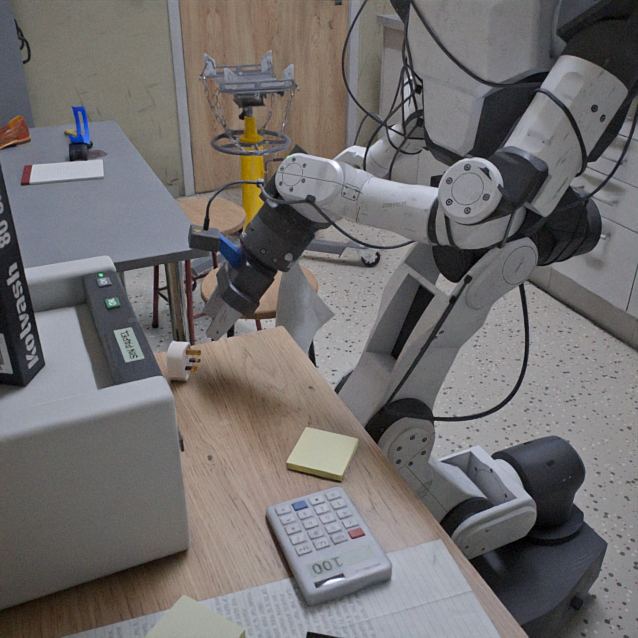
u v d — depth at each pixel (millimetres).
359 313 2749
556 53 893
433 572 775
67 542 714
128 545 749
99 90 3428
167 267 1571
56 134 2269
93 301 861
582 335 2616
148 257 1478
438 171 3362
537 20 861
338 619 723
